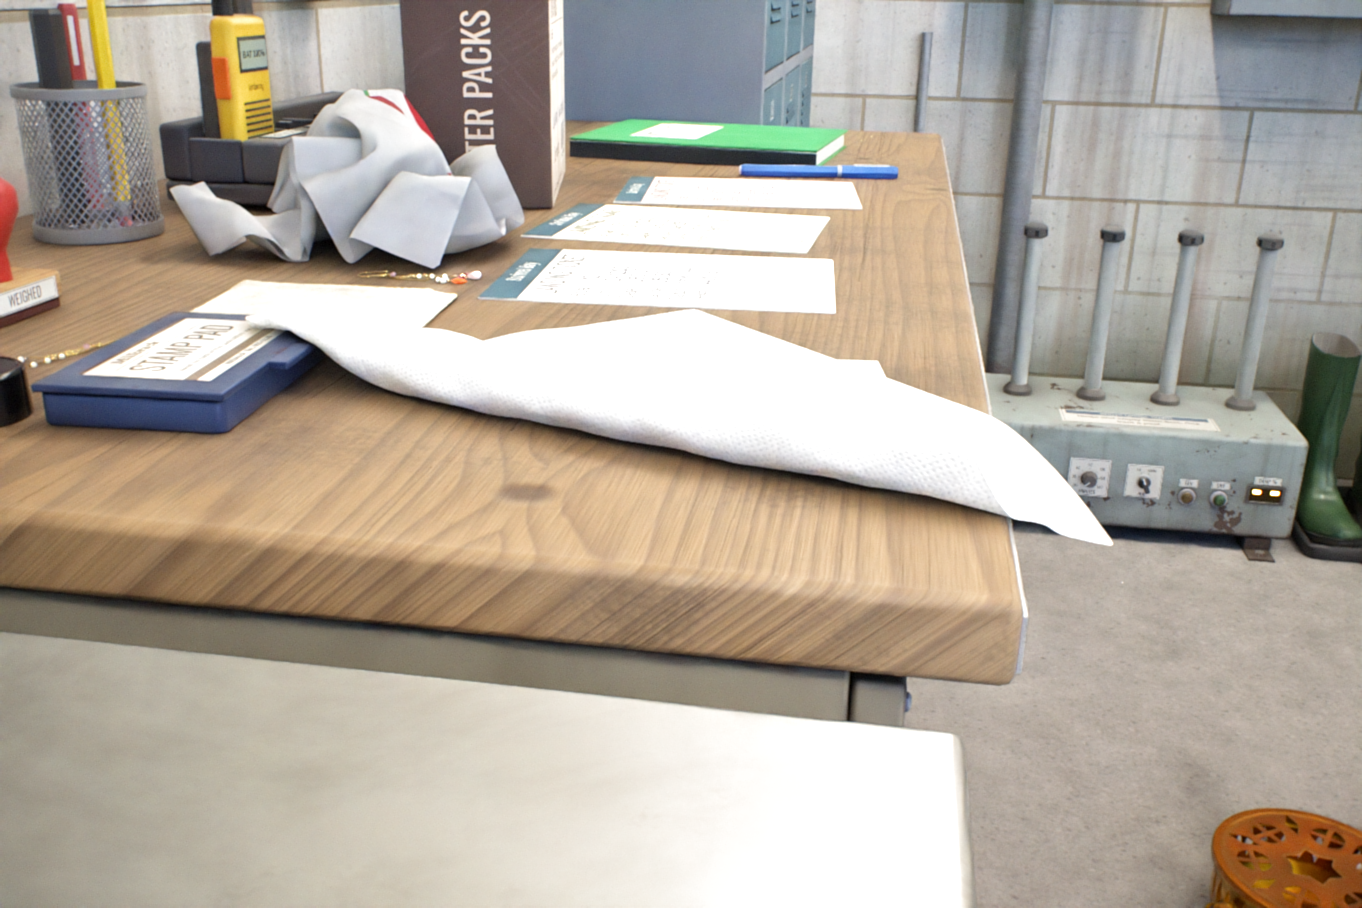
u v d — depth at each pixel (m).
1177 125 2.716
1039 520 0.447
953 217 0.996
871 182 1.153
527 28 0.944
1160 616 2.268
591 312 0.690
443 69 0.952
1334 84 2.639
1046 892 1.574
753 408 0.470
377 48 1.538
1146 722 1.941
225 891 0.252
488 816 0.276
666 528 0.422
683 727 0.310
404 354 0.537
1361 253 2.744
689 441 0.472
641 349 0.619
